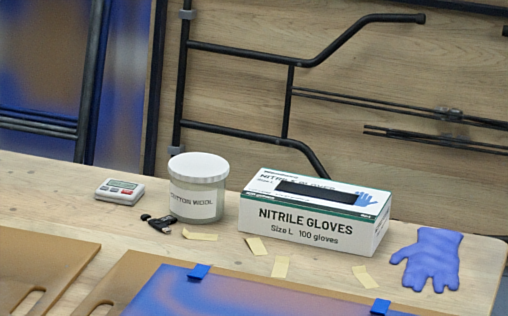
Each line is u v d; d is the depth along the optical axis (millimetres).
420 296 2285
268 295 2239
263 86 4083
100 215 2484
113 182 2568
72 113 4287
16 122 4179
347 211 2393
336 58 4004
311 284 2300
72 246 2352
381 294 2283
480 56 3892
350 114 4032
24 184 2582
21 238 2368
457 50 3905
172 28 4115
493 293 2308
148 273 2283
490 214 3992
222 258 2364
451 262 2383
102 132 4276
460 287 2321
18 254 2316
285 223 2425
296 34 4019
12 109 4266
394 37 3944
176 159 2491
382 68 3975
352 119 4034
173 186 2465
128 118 4241
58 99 4289
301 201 2418
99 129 4276
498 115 3918
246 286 2261
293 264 2360
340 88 4022
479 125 3854
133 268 2295
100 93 4130
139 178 2635
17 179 2599
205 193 2448
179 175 2439
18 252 2322
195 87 4140
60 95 4284
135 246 2385
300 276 2323
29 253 2321
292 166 4118
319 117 4060
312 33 4005
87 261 2312
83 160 4315
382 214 2425
